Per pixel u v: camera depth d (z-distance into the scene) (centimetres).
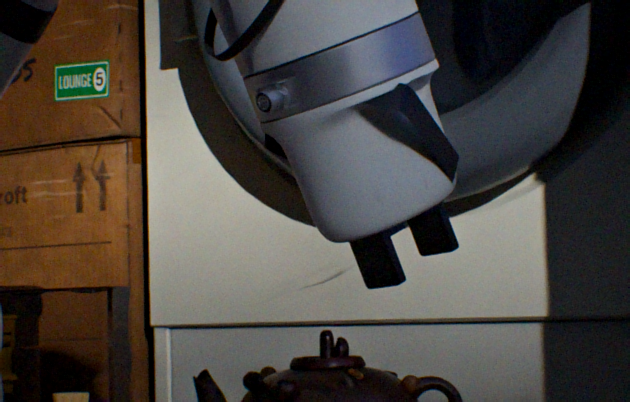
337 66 51.4
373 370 75.2
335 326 111.1
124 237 124.3
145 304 125.2
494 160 98.2
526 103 96.2
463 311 103.4
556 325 99.5
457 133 99.5
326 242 111.3
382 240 54.2
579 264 98.0
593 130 98.6
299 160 53.3
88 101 127.3
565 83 94.8
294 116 52.4
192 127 120.4
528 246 100.4
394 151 53.2
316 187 53.2
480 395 102.9
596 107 96.5
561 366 99.1
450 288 104.2
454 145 99.4
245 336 116.5
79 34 128.2
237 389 116.8
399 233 107.1
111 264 125.1
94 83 126.8
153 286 122.3
